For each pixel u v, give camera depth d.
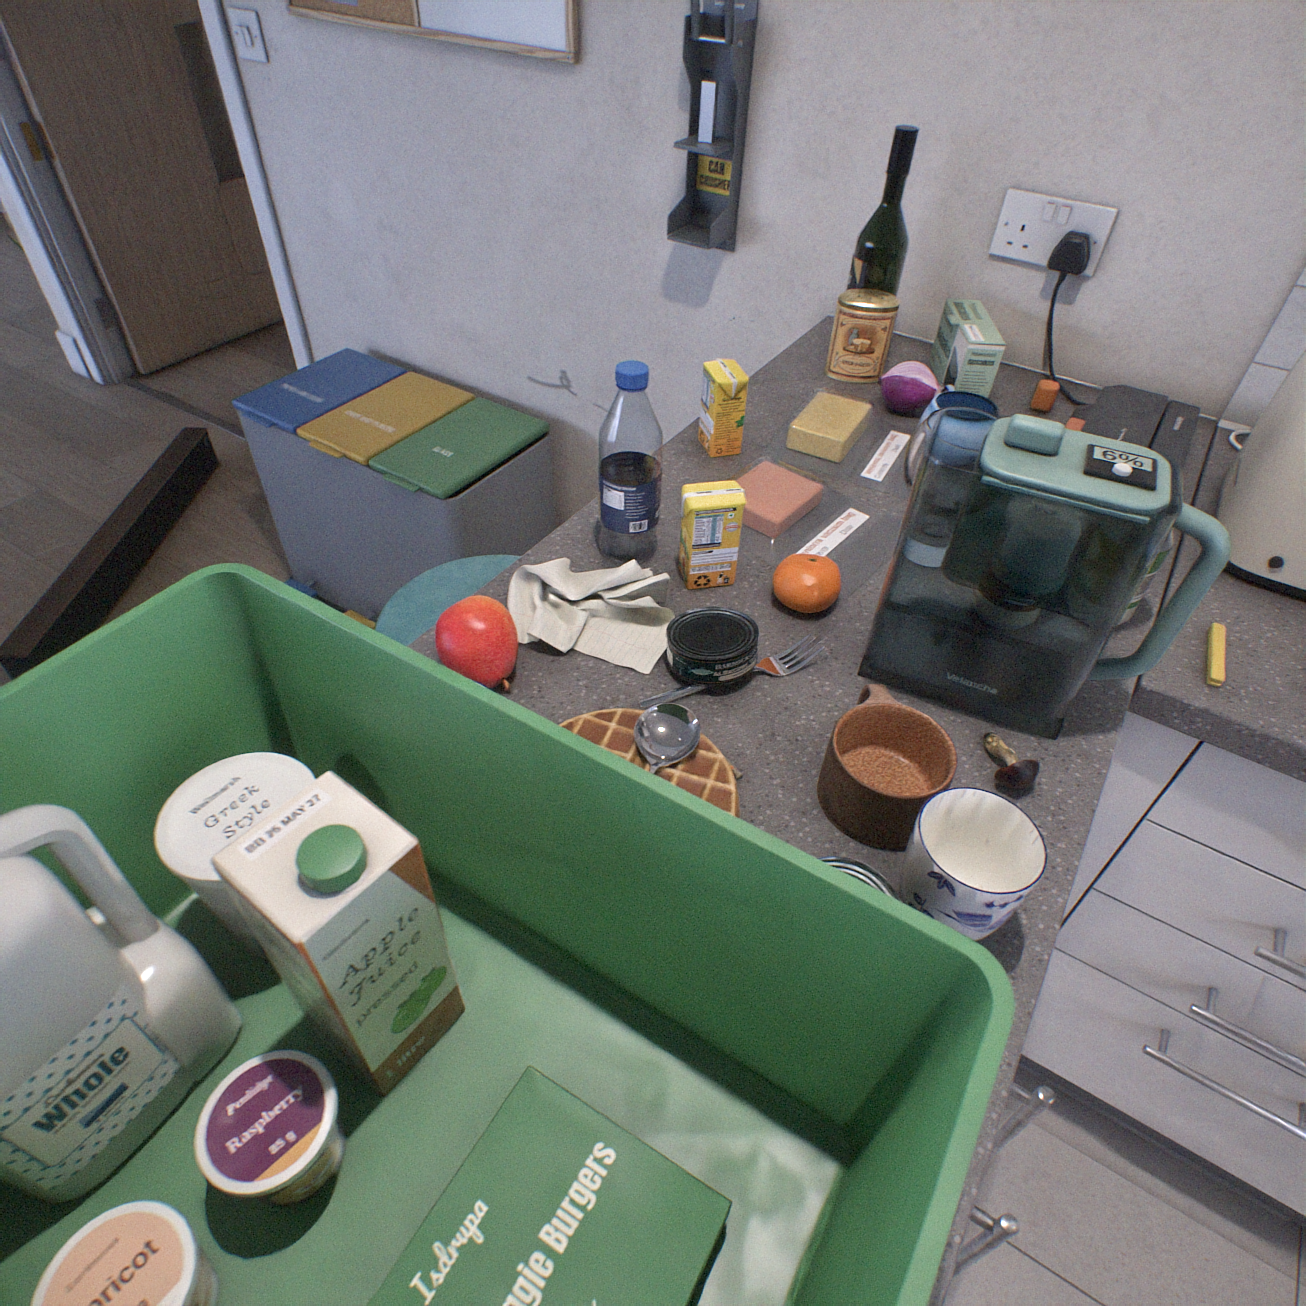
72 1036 0.407
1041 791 0.701
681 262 1.496
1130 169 1.075
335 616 0.500
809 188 1.304
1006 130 1.123
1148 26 0.989
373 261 1.915
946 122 1.155
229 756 0.589
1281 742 0.757
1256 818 0.837
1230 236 1.060
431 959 0.478
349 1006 0.429
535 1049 0.534
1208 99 0.997
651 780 0.421
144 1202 0.412
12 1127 0.398
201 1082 0.512
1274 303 1.074
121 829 0.534
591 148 1.463
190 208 2.940
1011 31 1.061
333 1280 0.445
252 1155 0.428
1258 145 0.997
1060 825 0.677
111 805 0.522
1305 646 0.845
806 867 0.389
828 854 0.650
